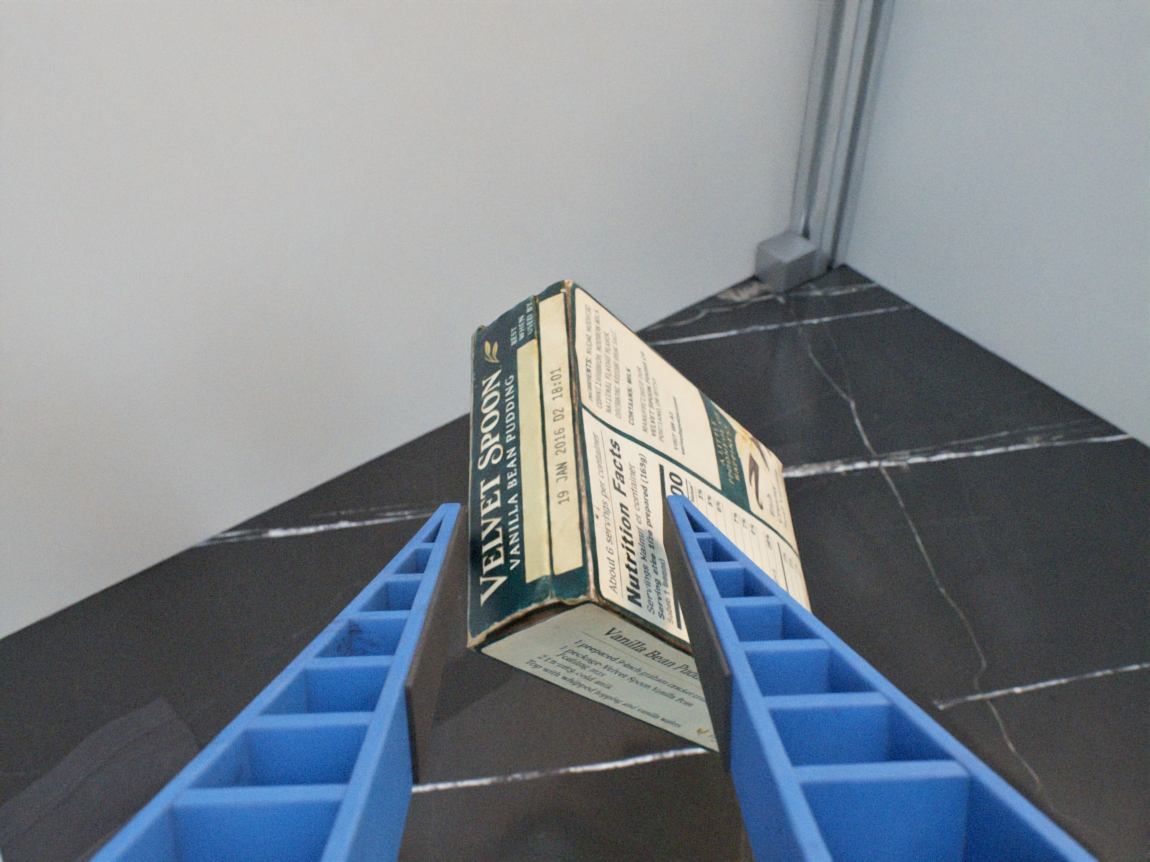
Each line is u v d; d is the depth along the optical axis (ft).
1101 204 2.141
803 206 2.760
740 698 0.408
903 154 2.543
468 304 2.287
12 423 1.793
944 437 2.358
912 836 0.351
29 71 1.485
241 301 1.928
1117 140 2.049
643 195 2.421
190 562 2.183
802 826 0.318
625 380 0.760
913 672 1.894
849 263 2.889
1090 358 2.334
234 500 2.211
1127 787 1.708
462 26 1.867
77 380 1.820
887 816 0.348
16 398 1.770
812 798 0.346
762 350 2.631
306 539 2.217
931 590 2.033
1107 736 1.779
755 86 2.433
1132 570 2.046
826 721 0.396
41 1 1.442
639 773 1.770
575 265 2.422
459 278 2.225
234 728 0.392
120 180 1.657
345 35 1.742
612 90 2.172
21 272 1.648
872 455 2.325
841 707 0.394
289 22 1.672
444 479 2.334
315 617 2.057
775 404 2.472
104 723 1.897
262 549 2.201
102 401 1.875
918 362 2.564
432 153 1.991
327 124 1.820
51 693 1.952
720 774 1.761
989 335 2.563
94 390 1.852
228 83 1.670
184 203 1.746
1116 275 2.184
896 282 2.762
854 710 0.395
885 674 1.893
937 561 2.087
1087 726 1.795
